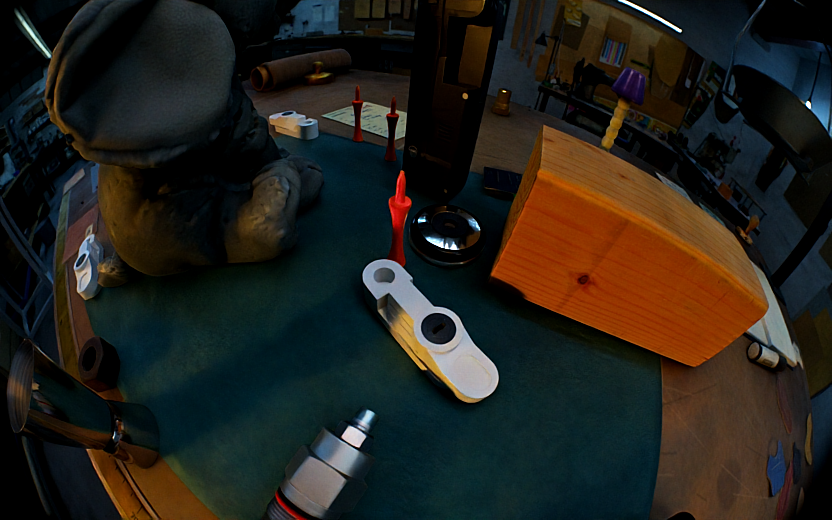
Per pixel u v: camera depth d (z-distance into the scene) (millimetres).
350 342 137
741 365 118
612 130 266
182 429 83
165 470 64
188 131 82
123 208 84
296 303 149
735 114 1217
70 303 100
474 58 155
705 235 97
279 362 123
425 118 192
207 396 100
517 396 123
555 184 108
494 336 148
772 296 176
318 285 160
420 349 119
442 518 78
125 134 58
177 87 73
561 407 117
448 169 208
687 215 109
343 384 121
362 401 116
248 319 137
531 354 140
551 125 466
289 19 3145
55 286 100
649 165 447
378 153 284
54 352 465
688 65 1347
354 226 200
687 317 106
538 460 98
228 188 132
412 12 2543
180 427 83
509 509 80
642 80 198
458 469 96
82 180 236
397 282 144
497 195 249
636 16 1385
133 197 86
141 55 52
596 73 1420
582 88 1571
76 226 157
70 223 160
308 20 3109
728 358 127
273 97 452
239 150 129
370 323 147
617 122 255
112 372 81
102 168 75
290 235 147
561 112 2606
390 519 77
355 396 117
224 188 131
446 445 104
